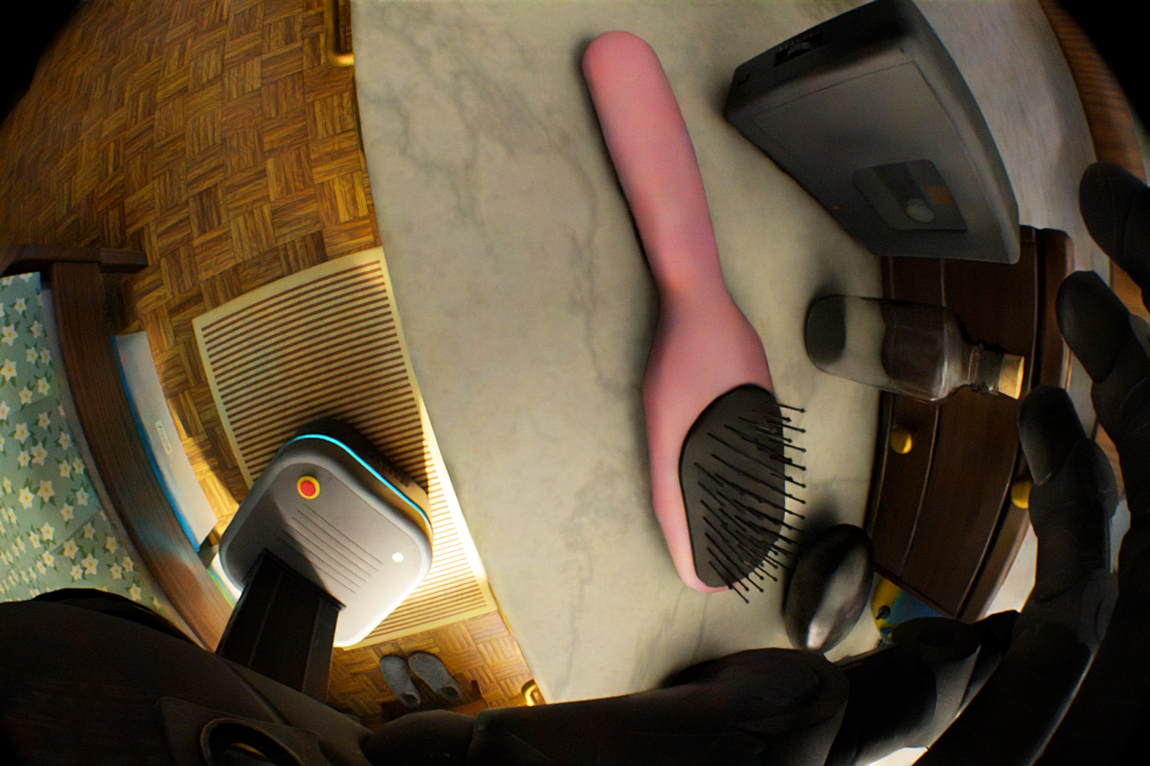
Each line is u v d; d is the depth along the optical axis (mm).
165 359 664
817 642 190
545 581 153
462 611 1160
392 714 1210
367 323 847
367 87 82
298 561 698
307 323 794
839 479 207
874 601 295
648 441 139
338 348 838
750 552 159
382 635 1092
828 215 150
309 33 526
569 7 89
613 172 115
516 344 123
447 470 130
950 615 161
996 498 128
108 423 426
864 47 51
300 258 747
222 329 711
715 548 149
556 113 103
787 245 147
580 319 127
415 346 113
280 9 448
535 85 98
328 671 574
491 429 128
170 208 553
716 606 198
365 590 769
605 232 121
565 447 139
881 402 205
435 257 107
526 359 125
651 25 99
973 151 55
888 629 249
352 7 68
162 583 487
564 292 123
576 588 160
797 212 144
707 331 123
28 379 204
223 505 822
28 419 204
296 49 534
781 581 216
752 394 135
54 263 238
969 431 141
